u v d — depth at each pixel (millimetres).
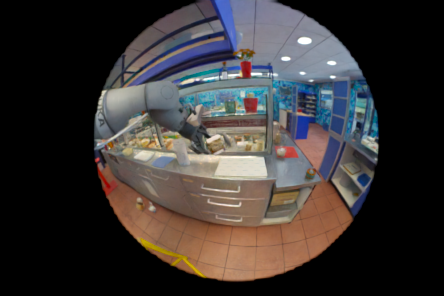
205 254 577
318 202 1011
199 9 428
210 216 843
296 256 440
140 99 164
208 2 349
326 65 1583
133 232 509
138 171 781
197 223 973
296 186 542
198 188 656
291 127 3371
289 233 742
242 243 730
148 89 176
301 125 3018
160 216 941
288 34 891
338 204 809
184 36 844
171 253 353
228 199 662
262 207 669
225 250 647
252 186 580
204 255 563
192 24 471
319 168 1618
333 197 964
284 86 4897
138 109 169
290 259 431
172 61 637
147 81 916
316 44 900
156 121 262
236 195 631
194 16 516
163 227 790
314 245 473
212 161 742
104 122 99
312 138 3172
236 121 3109
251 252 611
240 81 596
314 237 566
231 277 337
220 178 573
